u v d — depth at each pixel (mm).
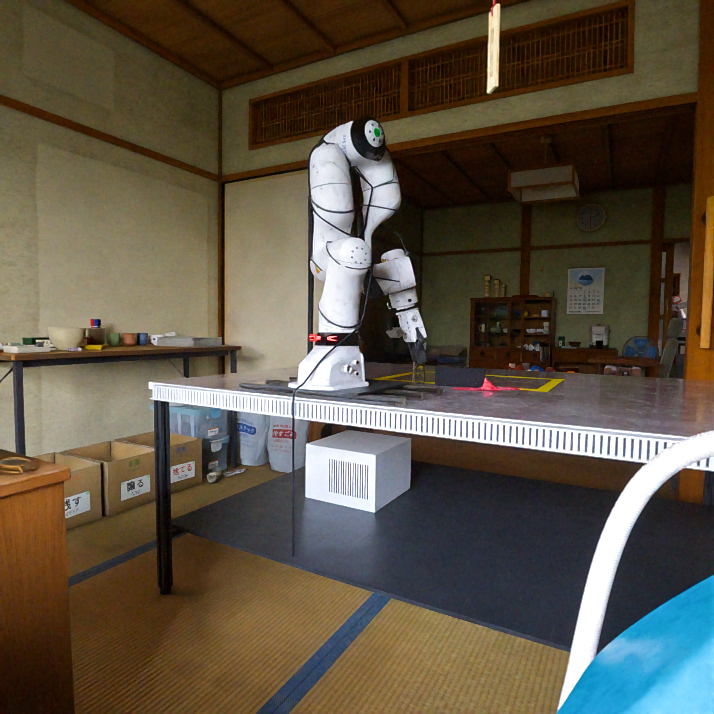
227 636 1365
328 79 3003
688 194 5383
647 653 426
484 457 3345
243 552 1885
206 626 1409
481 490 1963
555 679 1206
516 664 1263
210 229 3423
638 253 5652
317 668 1241
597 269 5866
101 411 2754
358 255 1202
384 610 1508
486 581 1249
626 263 5717
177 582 1651
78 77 2542
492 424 971
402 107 2779
